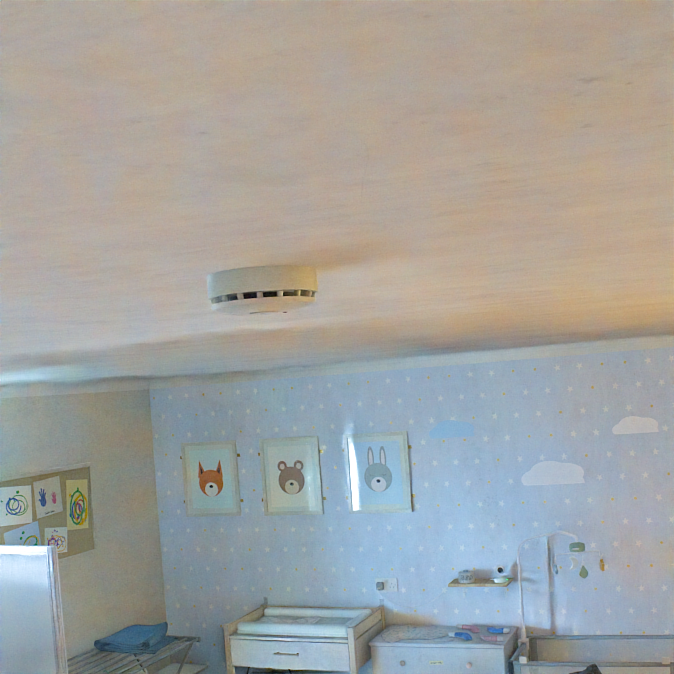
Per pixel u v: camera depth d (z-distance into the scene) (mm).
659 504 5423
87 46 324
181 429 6577
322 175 565
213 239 772
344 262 989
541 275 1290
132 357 2911
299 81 384
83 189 548
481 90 415
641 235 945
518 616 5709
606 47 367
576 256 1092
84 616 5770
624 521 5494
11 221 623
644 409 5466
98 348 2257
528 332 3366
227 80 376
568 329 3376
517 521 5724
